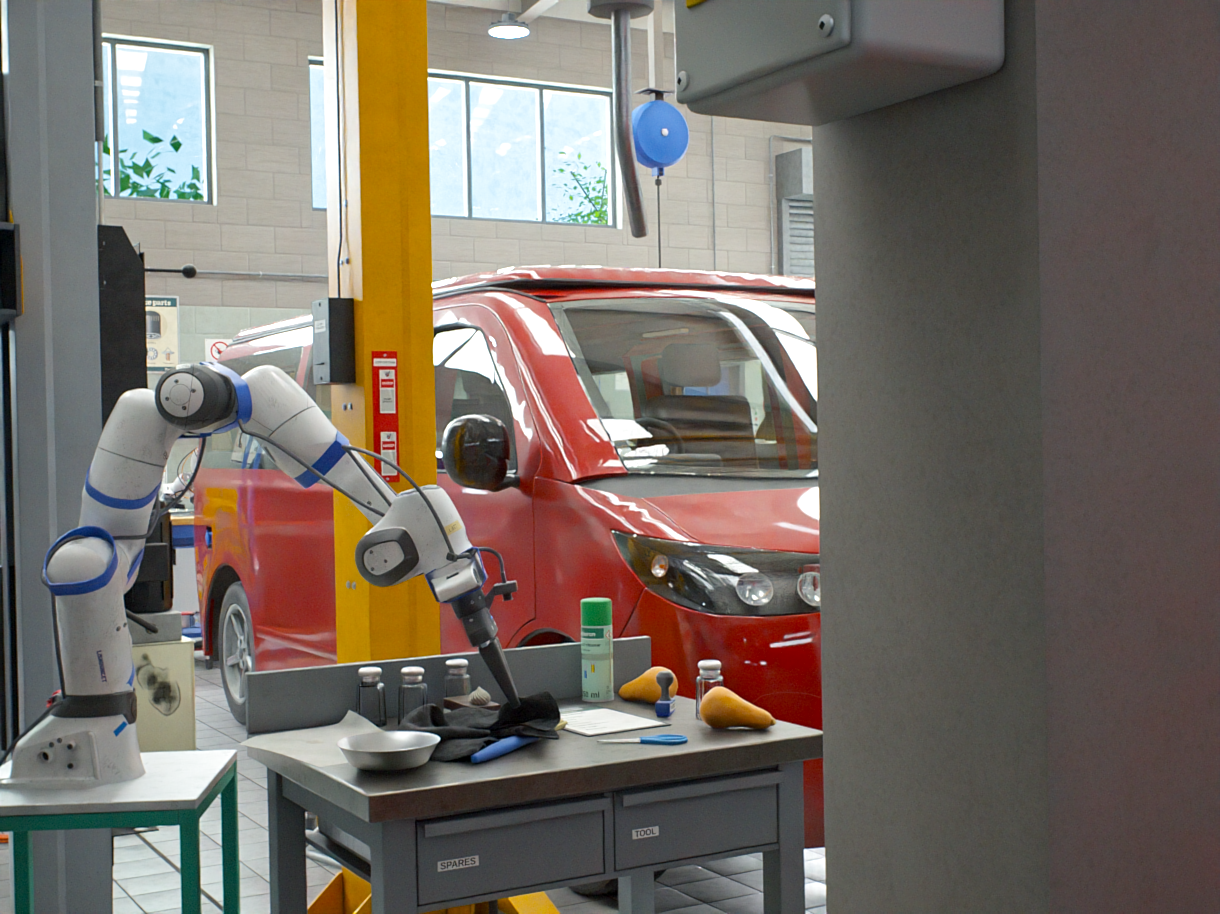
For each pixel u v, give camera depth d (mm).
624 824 2353
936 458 532
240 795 5900
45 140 3592
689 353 6356
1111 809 505
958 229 520
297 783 2380
